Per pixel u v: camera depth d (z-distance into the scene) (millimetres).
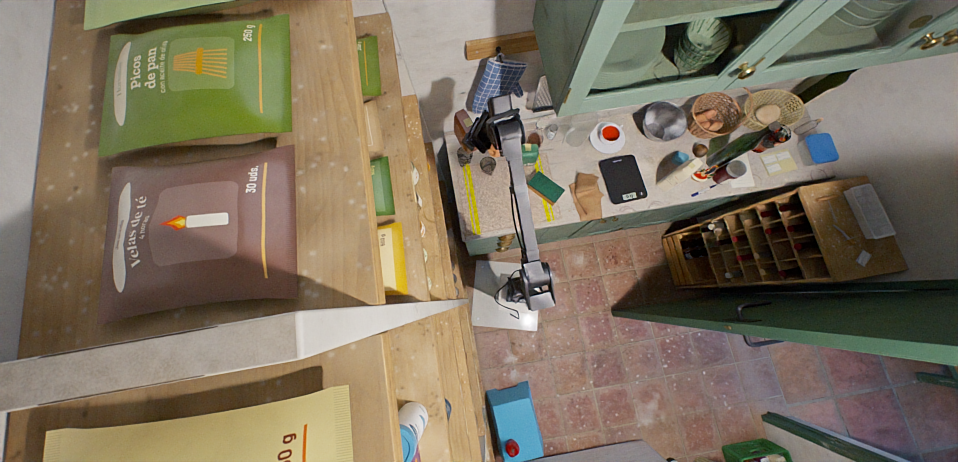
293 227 311
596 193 1321
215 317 312
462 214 1332
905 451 1945
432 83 1048
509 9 825
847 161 1315
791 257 1402
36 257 326
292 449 255
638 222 1911
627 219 1779
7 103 340
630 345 2083
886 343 669
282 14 361
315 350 195
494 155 1343
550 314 2126
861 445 1594
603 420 1995
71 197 339
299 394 298
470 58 946
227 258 284
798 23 613
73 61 372
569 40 636
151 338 184
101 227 332
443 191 1758
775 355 2062
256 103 326
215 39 328
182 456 247
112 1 349
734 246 1618
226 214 292
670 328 2101
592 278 2172
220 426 263
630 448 1852
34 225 333
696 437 1971
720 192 1346
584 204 1310
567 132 1407
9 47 349
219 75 319
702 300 1909
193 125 321
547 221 1323
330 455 266
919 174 1114
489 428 1991
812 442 1682
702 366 2054
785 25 612
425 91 1081
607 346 2082
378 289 322
